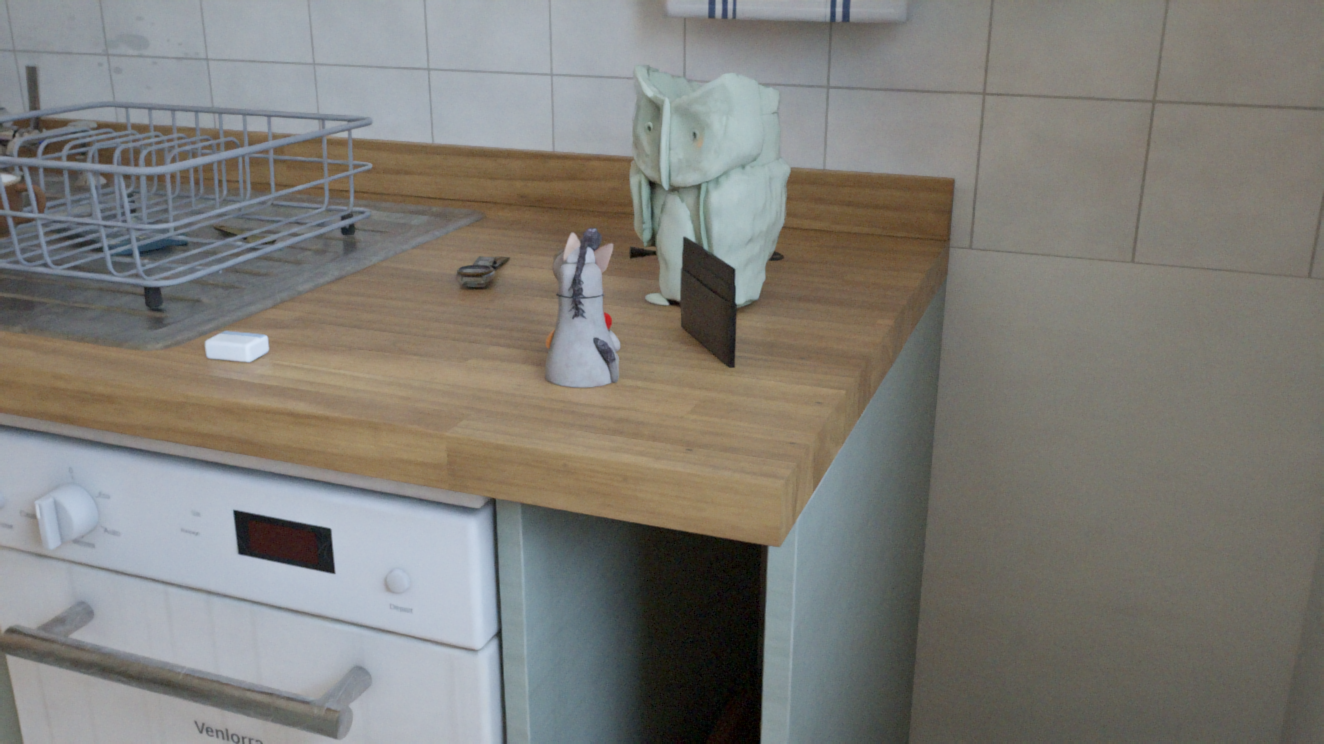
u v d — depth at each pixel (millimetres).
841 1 1107
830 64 1203
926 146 1195
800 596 746
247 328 928
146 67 1494
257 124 1463
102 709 968
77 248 1179
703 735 1256
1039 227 1181
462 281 1025
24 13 1534
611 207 1314
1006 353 1231
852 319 954
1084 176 1152
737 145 905
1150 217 1143
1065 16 1115
